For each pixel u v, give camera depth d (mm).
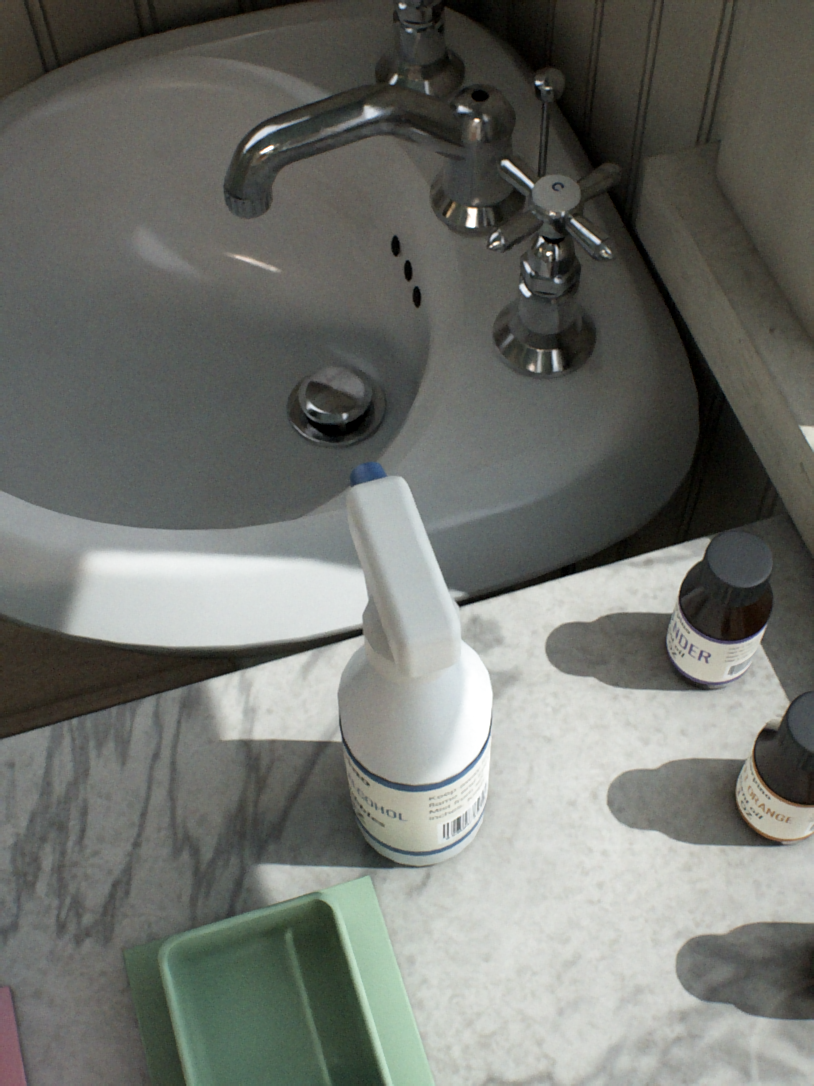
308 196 862
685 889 503
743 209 595
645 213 642
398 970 488
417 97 690
